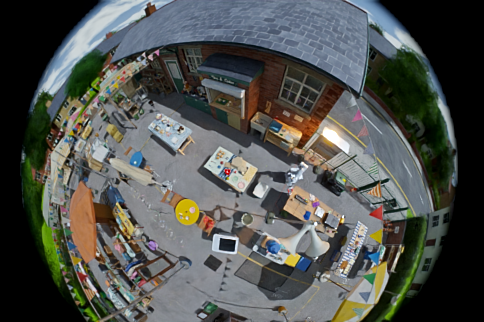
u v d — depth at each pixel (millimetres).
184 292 2621
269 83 2756
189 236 3340
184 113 4916
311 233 1284
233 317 2079
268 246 2165
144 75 5362
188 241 3285
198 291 2676
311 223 1261
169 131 3719
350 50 1067
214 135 4465
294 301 2422
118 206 3043
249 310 2395
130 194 3752
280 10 1243
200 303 2483
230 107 3736
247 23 1605
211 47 2411
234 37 1787
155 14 2384
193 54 2945
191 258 3099
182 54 2982
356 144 4341
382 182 2335
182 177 3962
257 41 1681
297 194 2943
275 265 3002
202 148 4298
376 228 2981
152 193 3780
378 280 726
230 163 3242
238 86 2687
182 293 2597
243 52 2245
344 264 2169
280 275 2868
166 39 2333
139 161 3410
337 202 3553
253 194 3577
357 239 2420
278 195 3726
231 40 1824
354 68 1183
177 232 3370
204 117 4778
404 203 3037
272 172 3971
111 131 4144
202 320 2145
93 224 1366
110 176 4011
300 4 965
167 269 2494
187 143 4121
